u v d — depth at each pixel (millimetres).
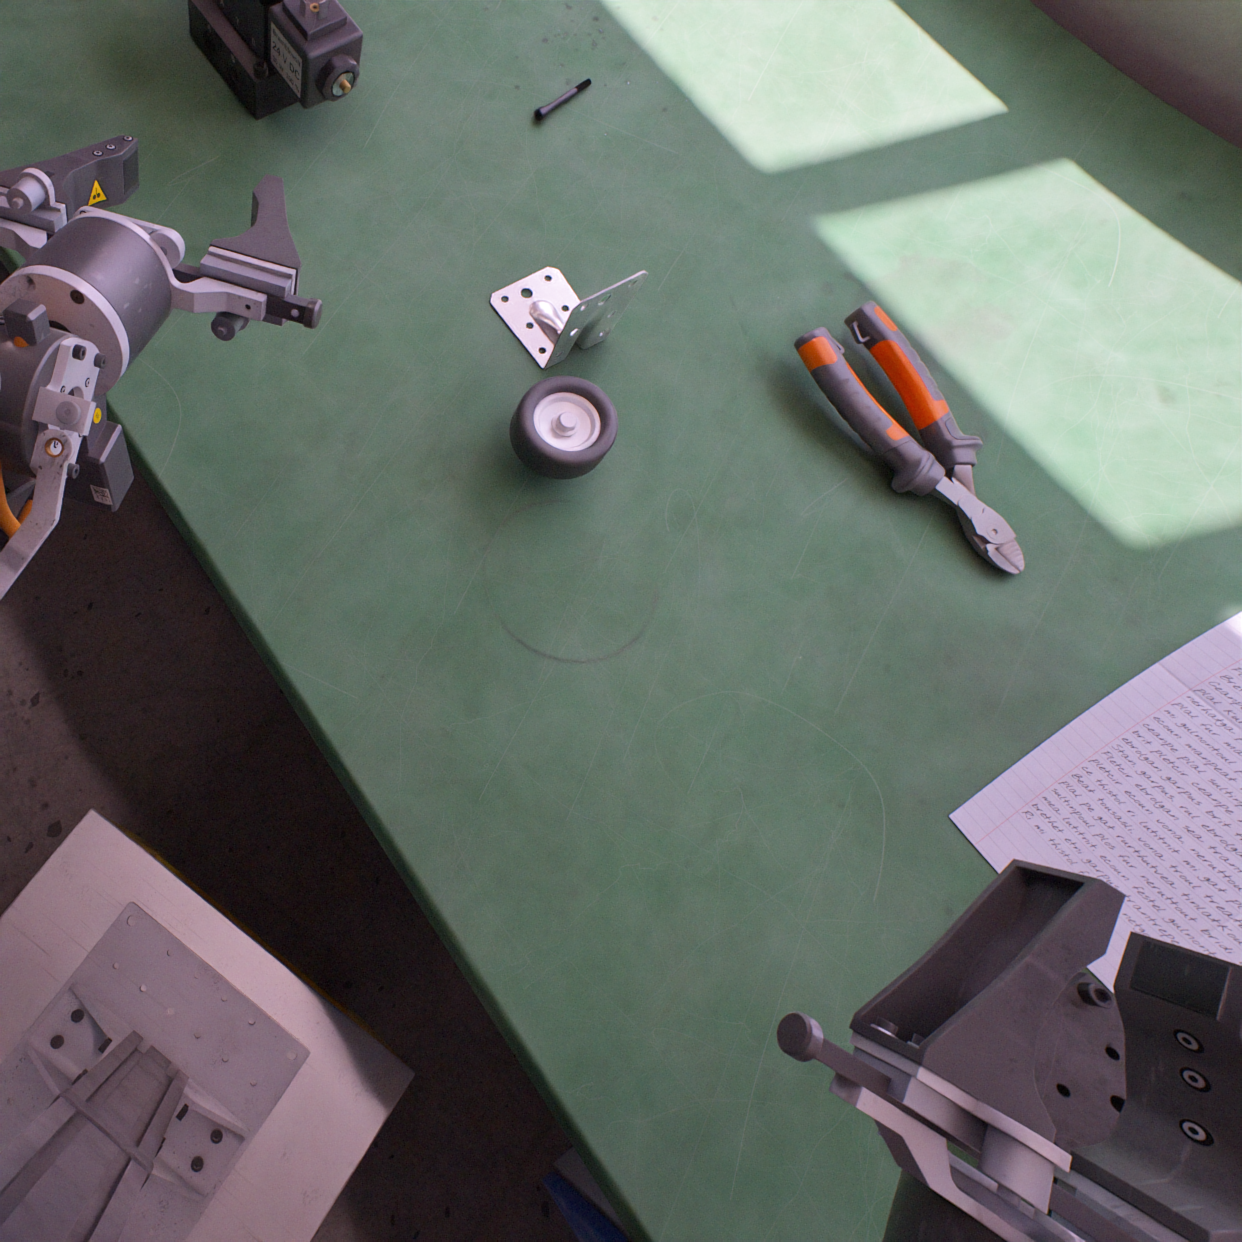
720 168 690
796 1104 490
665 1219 469
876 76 729
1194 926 535
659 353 635
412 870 514
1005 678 575
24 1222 359
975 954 321
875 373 641
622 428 614
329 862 1329
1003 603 591
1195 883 542
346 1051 824
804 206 684
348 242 648
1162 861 545
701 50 727
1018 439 631
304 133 675
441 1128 1232
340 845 1337
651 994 502
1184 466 631
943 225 686
